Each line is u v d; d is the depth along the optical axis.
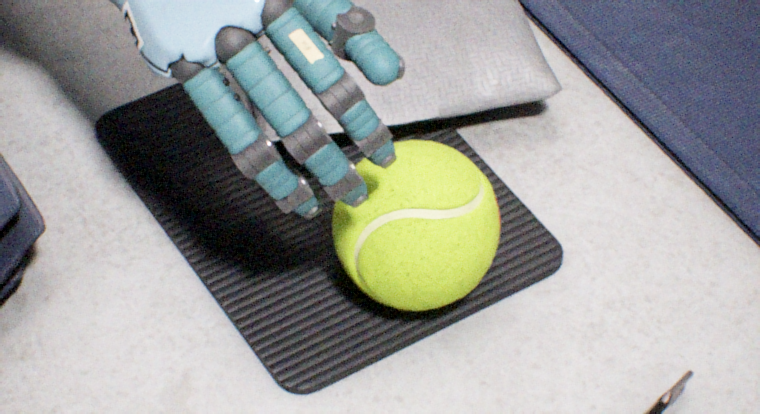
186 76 0.611
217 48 0.608
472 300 0.722
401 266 0.675
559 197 0.768
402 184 0.675
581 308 0.726
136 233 0.749
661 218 0.761
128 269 0.735
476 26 0.782
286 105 0.608
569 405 0.692
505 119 0.800
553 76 0.773
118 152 0.775
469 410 0.690
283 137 0.611
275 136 0.747
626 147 0.789
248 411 0.687
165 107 0.795
